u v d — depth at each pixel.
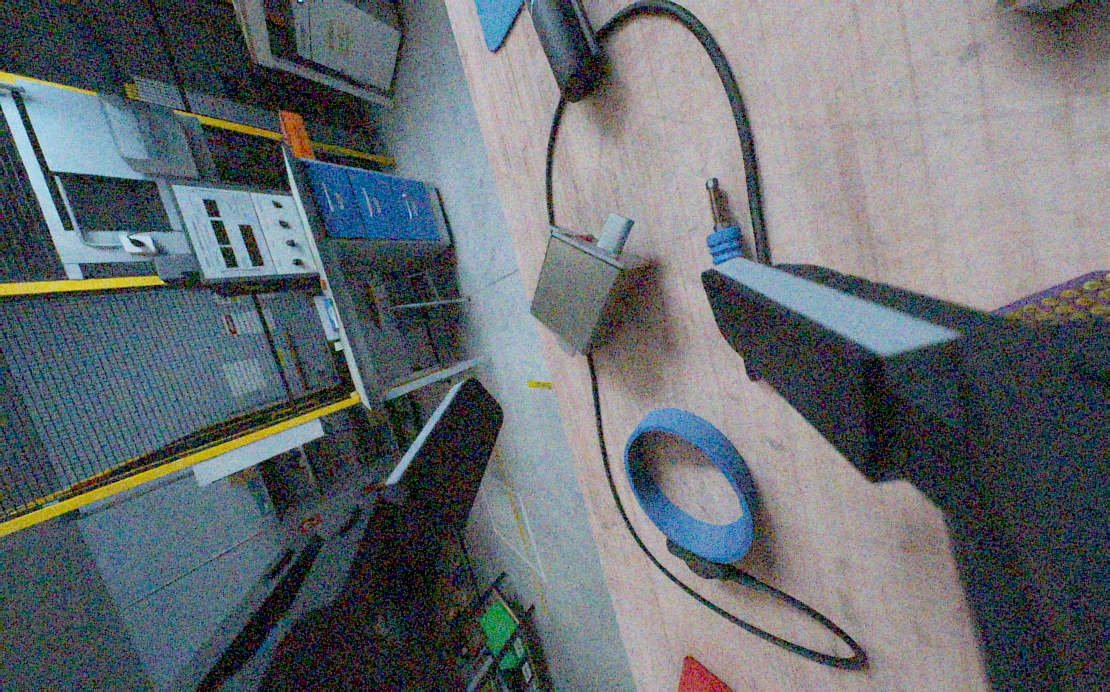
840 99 0.066
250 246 1.274
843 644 0.097
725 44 0.079
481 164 1.331
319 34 1.407
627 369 0.136
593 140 0.118
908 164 0.062
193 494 2.629
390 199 1.465
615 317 0.120
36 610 1.761
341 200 1.293
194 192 1.169
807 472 0.092
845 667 0.095
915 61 0.058
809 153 0.073
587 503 0.192
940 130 0.058
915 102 0.059
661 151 0.099
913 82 0.059
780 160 0.077
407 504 0.051
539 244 0.160
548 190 0.141
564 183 0.135
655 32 0.091
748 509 0.093
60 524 1.023
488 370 1.876
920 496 0.074
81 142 1.139
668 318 0.114
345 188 1.313
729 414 0.106
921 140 0.060
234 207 1.253
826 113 0.069
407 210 1.526
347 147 1.931
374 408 1.241
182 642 2.460
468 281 1.753
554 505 1.680
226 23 1.677
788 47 0.070
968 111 0.055
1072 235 0.050
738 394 0.101
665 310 0.114
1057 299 0.052
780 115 0.075
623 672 1.589
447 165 1.572
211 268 1.175
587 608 1.712
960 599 0.073
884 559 0.083
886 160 0.064
